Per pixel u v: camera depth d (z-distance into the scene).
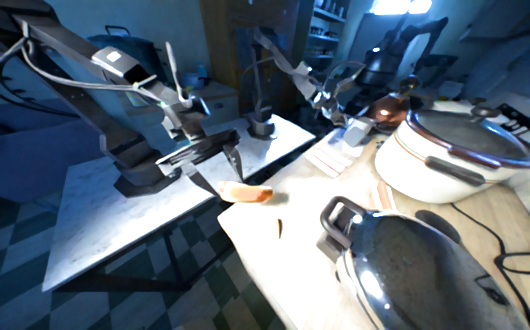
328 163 0.472
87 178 0.466
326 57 2.593
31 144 0.805
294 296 0.221
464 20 1.687
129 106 0.871
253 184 1.495
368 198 0.379
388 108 0.665
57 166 0.919
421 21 1.761
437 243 0.201
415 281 0.165
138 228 0.361
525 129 0.482
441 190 0.319
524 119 0.516
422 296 0.155
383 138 0.653
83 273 0.302
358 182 0.422
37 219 1.075
